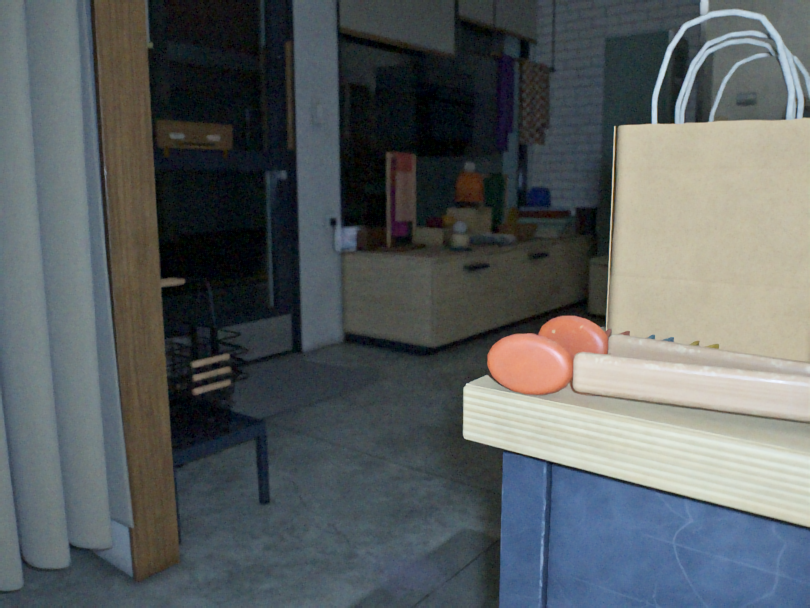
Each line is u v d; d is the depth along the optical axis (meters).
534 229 4.302
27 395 1.238
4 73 1.151
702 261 0.517
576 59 5.012
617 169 0.542
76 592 1.479
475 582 1.523
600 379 0.395
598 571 0.427
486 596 1.470
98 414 1.326
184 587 1.503
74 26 1.216
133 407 1.472
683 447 0.359
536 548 0.446
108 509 1.359
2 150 1.173
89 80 1.314
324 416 2.618
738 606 0.377
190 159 2.967
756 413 0.359
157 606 1.433
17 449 1.265
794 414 0.350
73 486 1.348
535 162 5.325
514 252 3.991
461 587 1.504
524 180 5.295
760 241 0.491
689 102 4.575
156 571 1.555
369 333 3.708
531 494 0.443
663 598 0.403
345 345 3.752
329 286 3.710
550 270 4.377
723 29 7.382
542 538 0.443
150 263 1.471
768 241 0.488
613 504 0.415
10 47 1.143
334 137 3.628
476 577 1.542
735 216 0.499
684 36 4.535
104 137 1.361
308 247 3.560
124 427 1.460
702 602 0.389
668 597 0.401
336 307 3.769
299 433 2.441
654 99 0.521
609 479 0.415
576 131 5.088
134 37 1.388
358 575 1.553
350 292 3.753
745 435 0.348
